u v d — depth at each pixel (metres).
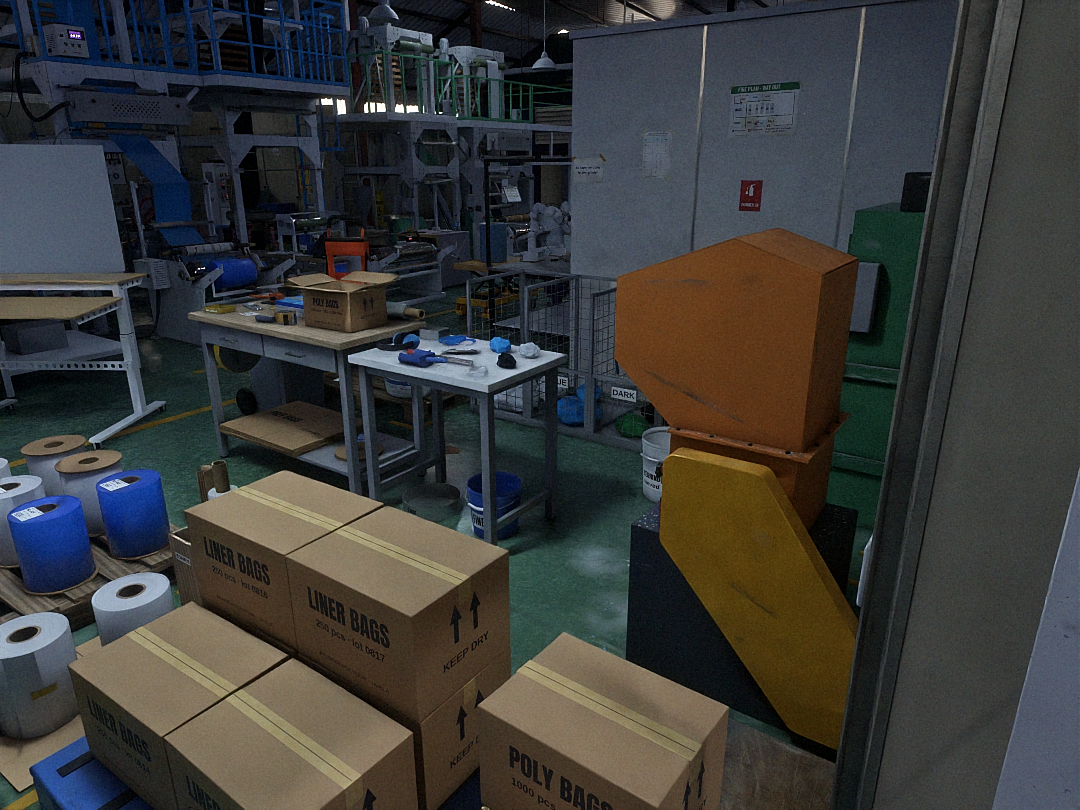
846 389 3.418
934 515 1.181
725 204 4.700
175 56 15.265
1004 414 1.085
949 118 1.043
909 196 3.094
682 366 2.231
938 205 1.093
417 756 1.770
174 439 4.738
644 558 2.426
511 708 1.417
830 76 4.156
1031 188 0.995
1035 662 0.829
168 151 8.028
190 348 7.070
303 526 2.031
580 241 5.399
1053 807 0.854
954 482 1.150
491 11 18.295
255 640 2.027
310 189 15.337
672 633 2.442
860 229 3.201
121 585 2.545
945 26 3.787
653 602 2.453
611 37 4.845
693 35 4.535
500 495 3.352
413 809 1.756
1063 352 1.023
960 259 1.065
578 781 1.300
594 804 1.289
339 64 18.072
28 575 2.762
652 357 2.283
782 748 2.080
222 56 9.475
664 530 2.253
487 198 6.636
